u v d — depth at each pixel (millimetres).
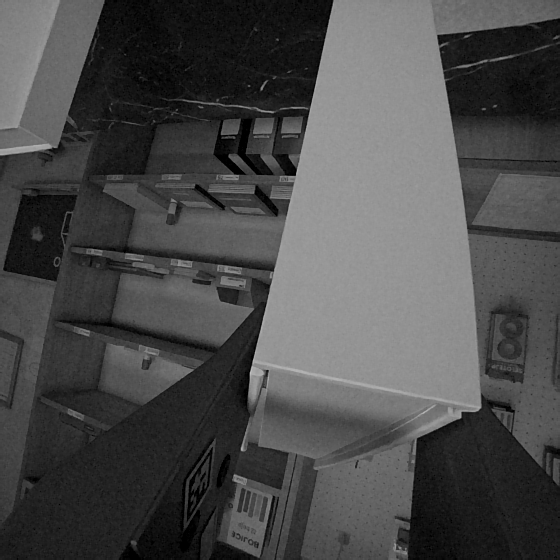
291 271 74
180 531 66
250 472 941
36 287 1725
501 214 881
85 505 53
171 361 1084
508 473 58
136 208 1453
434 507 75
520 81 429
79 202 1273
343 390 79
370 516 995
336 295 71
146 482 57
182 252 1416
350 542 1002
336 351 65
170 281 1414
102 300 1439
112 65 565
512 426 844
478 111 503
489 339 926
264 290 1110
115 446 63
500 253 983
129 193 1254
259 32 445
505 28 364
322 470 1071
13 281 1804
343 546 1007
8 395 1670
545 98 448
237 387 86
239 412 92
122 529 50
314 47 453
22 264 1779
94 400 1306
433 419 73
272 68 513
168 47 503
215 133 1454
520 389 909
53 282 1657
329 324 68
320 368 64
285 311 69
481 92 463
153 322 1413
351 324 68
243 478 900
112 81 613
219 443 80
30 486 1155
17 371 1683
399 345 65
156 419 69
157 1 419
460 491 64
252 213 1254
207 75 557
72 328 1201
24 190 1796
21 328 1722
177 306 1384
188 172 1471
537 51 383
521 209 823
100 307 1434
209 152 1449
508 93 453
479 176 723
